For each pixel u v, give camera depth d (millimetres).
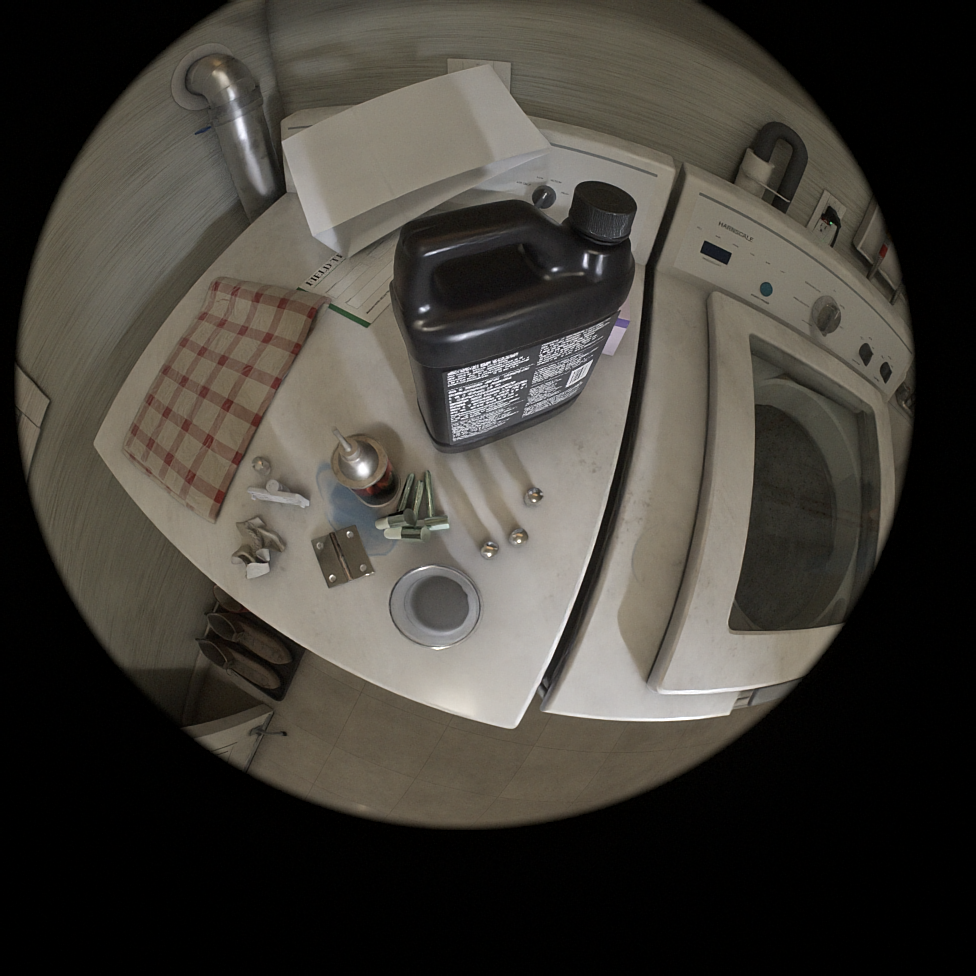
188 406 382
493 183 508
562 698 235
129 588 532
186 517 316
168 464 339
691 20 241
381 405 390
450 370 230
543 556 311
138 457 340
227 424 370
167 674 599
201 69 337
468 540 320
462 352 215
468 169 408
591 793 571
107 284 419
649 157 397
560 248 202
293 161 396
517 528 310
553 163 453
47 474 310
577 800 556
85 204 292
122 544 530
